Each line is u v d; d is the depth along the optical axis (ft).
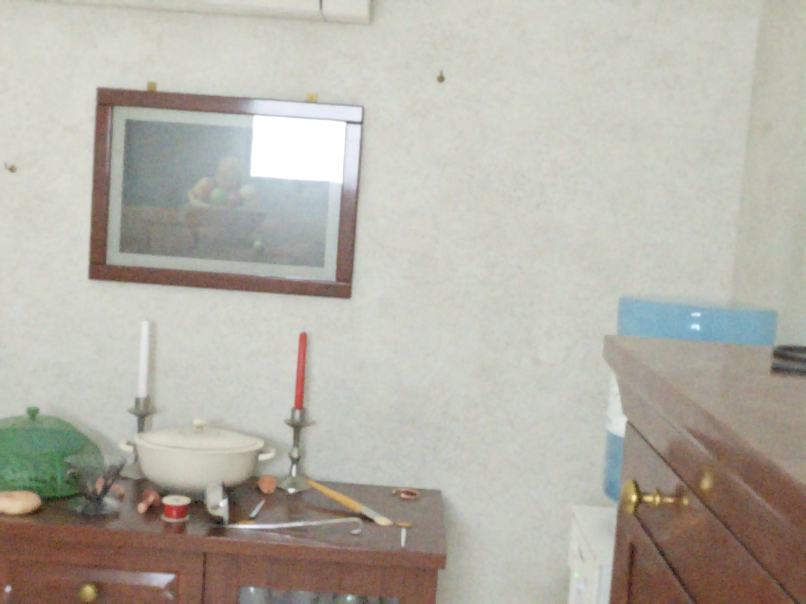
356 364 8.136
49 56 7.948
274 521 7.104
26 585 6.804
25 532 6.726
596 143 7.951
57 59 7.949
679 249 8.017
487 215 8.013
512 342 8.102
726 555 2.716
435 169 7.986
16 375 8.182
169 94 7.884
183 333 8.132
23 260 8.097
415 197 8.008
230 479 7.375
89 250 8.005
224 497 7.047
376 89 7.936
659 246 8.017
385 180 8.000
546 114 7.936
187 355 8.148
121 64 7.946
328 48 7.913
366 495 7.862
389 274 8.067
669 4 7.847
